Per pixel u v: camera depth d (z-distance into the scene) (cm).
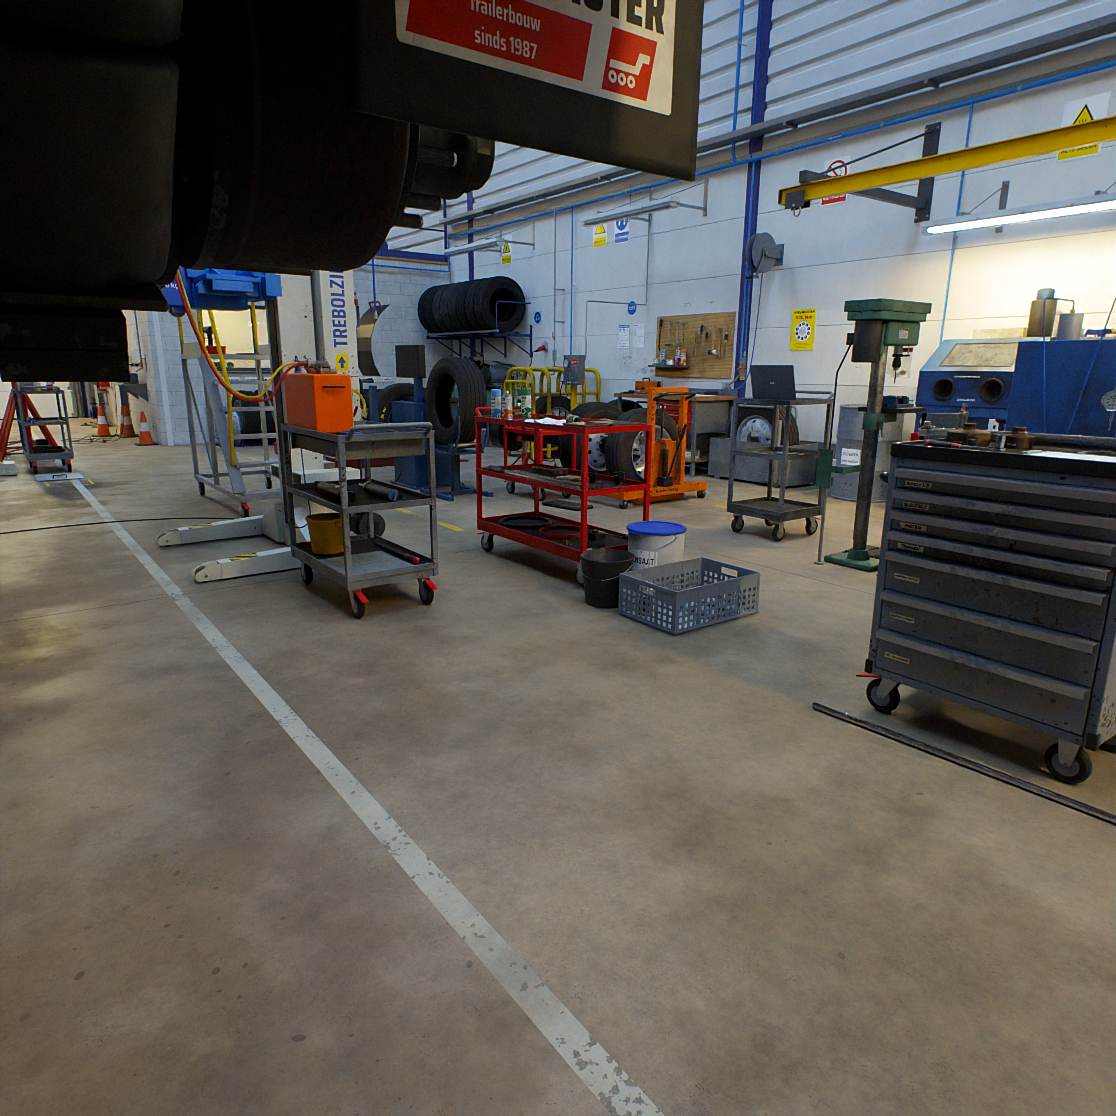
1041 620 229.6
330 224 101.9
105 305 71.1
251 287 439.8
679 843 203.6
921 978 159.8
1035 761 248.1
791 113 766.3
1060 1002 154.4
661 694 295.6
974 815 217.8
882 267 736.7
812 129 775.5
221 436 623.8
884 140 718.8
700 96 881.1
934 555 252.9
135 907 178.8
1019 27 623.5
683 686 303.2
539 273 1168.6
